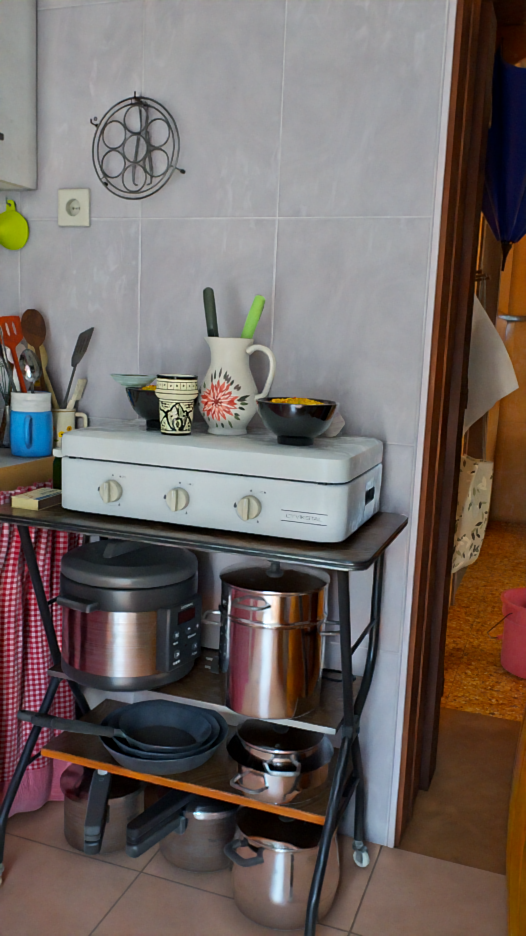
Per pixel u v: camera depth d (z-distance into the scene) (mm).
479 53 1832
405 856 1855
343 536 1443
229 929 1605
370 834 1900
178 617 1653
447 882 1772
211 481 1484
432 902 1707
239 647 1563
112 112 1862
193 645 1707
